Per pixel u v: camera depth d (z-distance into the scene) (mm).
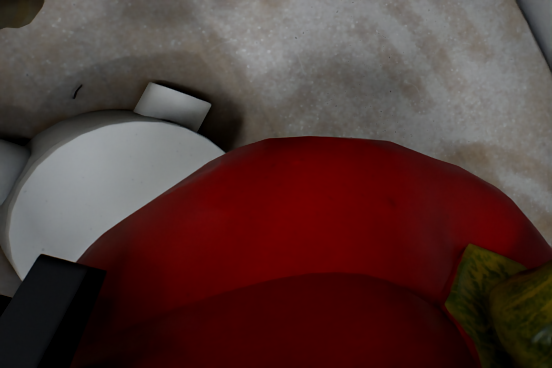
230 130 395
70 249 329
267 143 122
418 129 433
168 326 99
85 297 95
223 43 393
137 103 365
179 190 119
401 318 90
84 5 369
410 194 113
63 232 328
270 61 402
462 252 117
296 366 84
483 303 108
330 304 91
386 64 425
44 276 96
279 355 85
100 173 333
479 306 107
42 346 87
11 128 358
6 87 357
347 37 417
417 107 432
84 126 342
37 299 93
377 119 424
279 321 89
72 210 329
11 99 358
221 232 105
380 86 424
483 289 111
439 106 437
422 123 434
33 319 90
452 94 440
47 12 363
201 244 106
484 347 102
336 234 102
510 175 454
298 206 105
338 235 102
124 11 376
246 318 91
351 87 418
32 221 324
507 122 453
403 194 112
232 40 395
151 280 108
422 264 105
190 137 347
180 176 345
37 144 347
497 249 121
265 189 109
